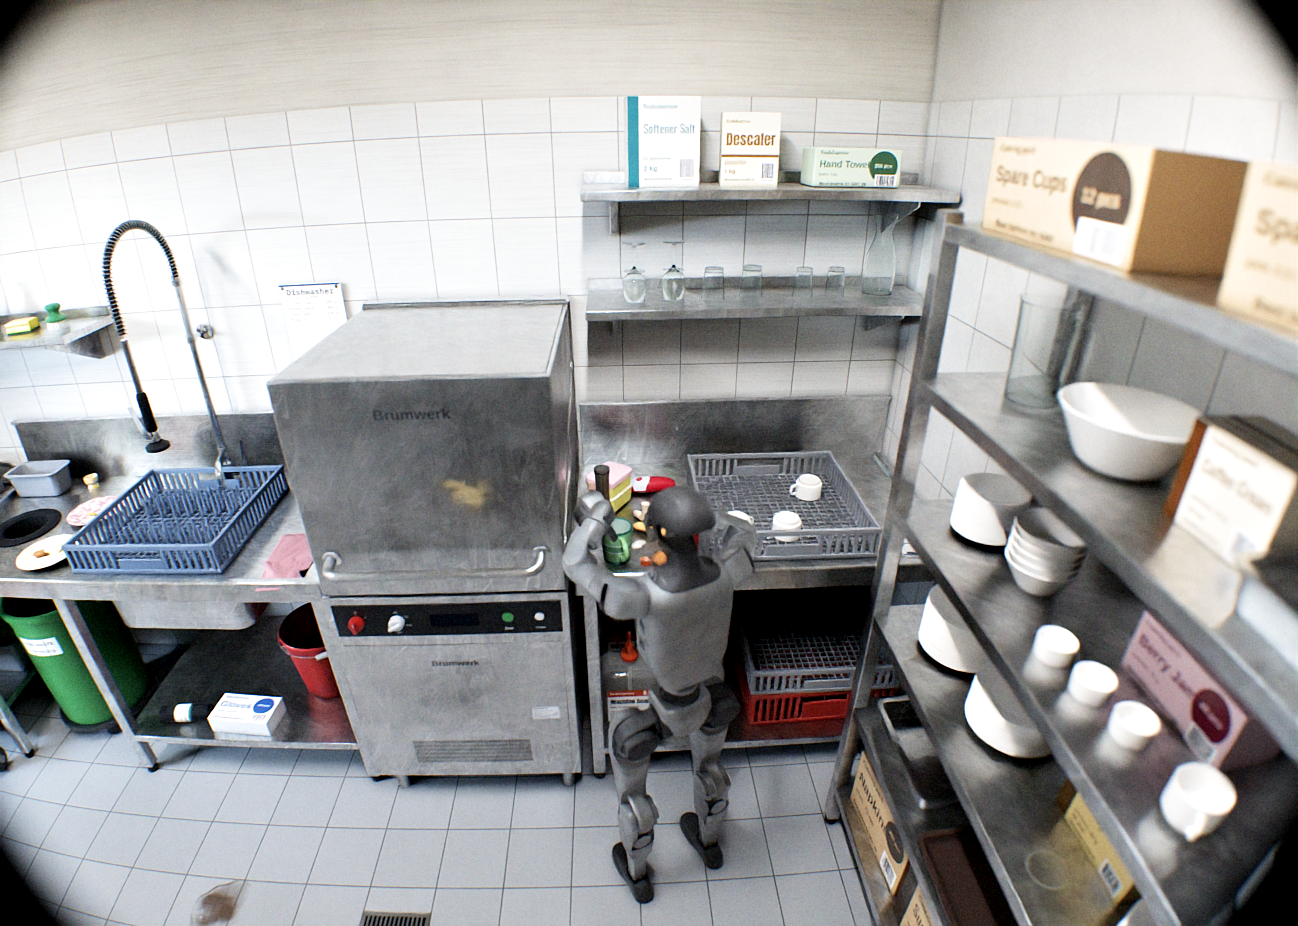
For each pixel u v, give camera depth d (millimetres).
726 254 2122
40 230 1952
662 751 2290
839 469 2157
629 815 1658
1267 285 585
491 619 1770
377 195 1990
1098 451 942
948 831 1403
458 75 1862
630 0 1796
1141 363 1166
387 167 1956
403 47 1818
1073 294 1298
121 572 1789
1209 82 942
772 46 1865
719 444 2404
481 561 1693
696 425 2366
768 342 2260
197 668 2348
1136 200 766
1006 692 1283
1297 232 540
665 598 1343
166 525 2015
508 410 1513
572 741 1998
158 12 1712
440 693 1884
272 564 1836
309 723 2139
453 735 1964
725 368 2294
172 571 1796
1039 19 1381
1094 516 858
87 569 1781
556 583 1735
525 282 2132
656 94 1912
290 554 1896
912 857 1381
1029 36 1428
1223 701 801
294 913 1725
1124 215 790
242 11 1738
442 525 1640
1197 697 850
